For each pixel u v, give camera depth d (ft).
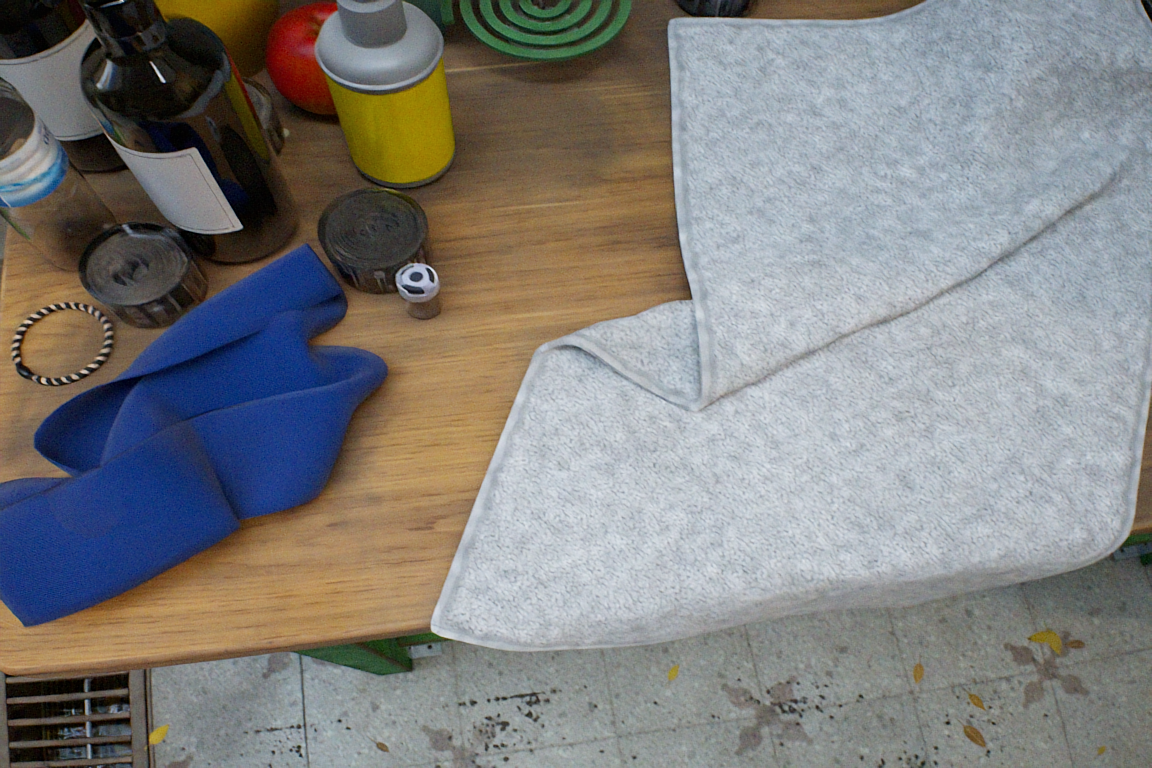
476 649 4.258
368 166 1.841
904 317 1.800
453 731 4.119
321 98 1.851
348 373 1.700
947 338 1.785
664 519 1.631
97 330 1.761
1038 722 4.188
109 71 1.334
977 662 4.293
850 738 4.149
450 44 2.056
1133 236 1.893
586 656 4.259
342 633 1.556
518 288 1.821
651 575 1.589
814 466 1.677
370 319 1.785
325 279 1.717
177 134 1.416
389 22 1.526
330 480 1.657
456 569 1.586
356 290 1.809
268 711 4.130
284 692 4.164
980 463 1.688
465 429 1.702
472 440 1.694
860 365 1.757
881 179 1.925
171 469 1.474
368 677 4.199
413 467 1.671
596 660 4.253
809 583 1.607
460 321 1.789
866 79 2.028
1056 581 4.451
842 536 1.625
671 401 1.706
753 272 1.776
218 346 1.606
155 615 1.557
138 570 1.466
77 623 1.548
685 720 4.162
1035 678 4.268
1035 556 1.650
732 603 1.617
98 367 1.731
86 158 1.827
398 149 1.764
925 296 1.763
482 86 2.012
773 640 4.310
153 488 1.449
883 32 2.069
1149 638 4.346
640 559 1.600
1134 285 1.846
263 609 1.567
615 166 1.940
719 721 4.165
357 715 4.134
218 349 1.644
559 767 4.072
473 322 1.789
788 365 1.753
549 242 1.864
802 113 1.986
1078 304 1.824
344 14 1.510
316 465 1.574
